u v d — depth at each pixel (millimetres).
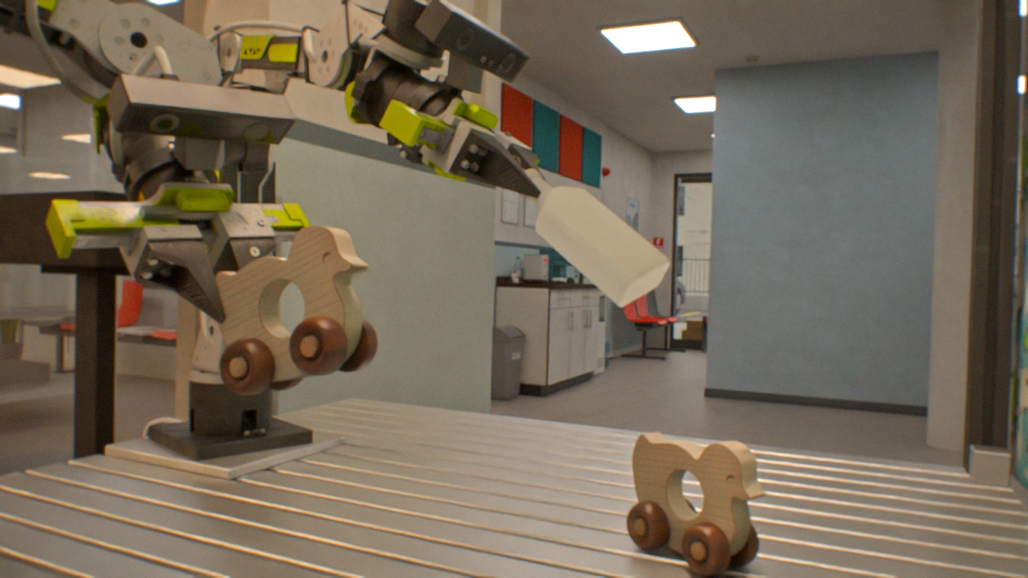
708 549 545
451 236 1807
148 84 491
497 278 6142
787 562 592
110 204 514
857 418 5395
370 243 1514
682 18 4977
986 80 858
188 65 576
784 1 4620
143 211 515
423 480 792
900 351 5611
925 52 5532
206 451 802
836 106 5796
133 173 545
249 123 543
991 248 864
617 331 9219
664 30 5168
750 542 559
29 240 1584
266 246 562
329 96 1386
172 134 516
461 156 575
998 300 854
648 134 9129
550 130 7051
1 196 1591
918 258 5558
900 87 5604
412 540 613
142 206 516
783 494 773
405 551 589
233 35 824
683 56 5853
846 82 5764
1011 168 848
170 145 543
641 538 604
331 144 1395
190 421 866
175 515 655
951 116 4429
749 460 549
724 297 6163
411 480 797
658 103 7476
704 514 569
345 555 577
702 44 5535
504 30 5347
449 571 560
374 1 1500
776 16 4890
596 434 1043
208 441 823
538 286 5988
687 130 8808
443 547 600
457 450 936
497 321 6143
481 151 583
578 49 5752
